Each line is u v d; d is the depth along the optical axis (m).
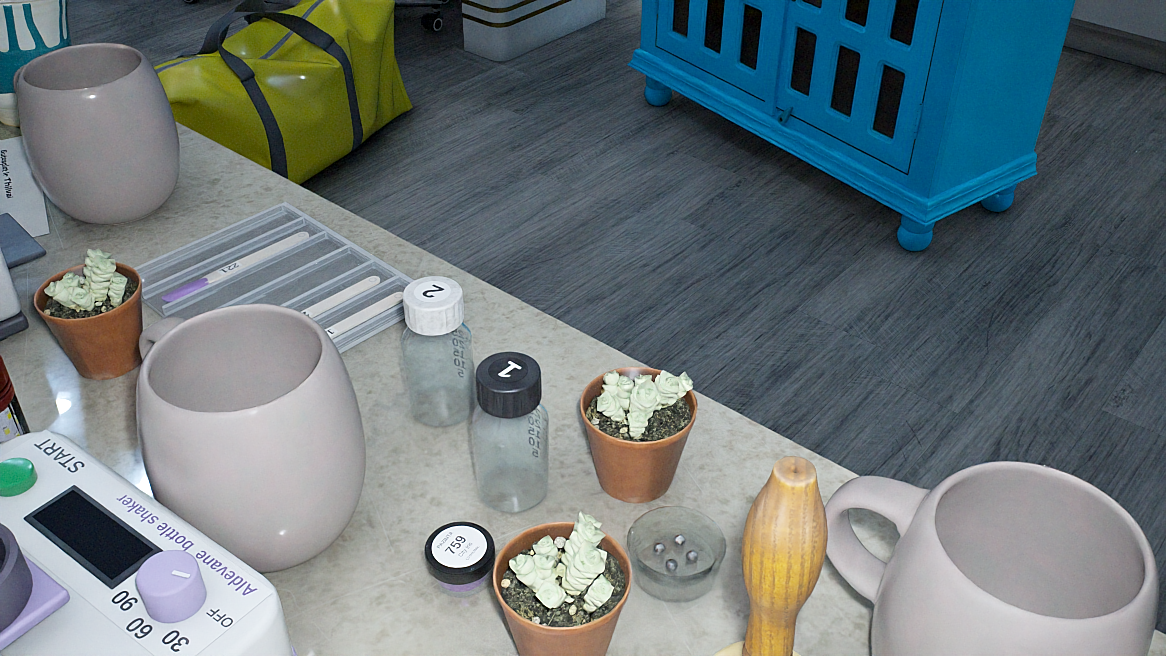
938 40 2.089
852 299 2.218
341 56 2.523
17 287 0.670
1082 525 0.415
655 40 2.794
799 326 2.144
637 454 0.499
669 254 2.346
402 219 2.454
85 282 0.590
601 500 0.530
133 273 0.602
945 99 2.125
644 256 2.339
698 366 2.044
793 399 1.970
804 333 2.126
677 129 2.813
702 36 2.645
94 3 3.507
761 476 0.544
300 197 0.758
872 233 2.419
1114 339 2.117
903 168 2.274
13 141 0.813
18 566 0.382
